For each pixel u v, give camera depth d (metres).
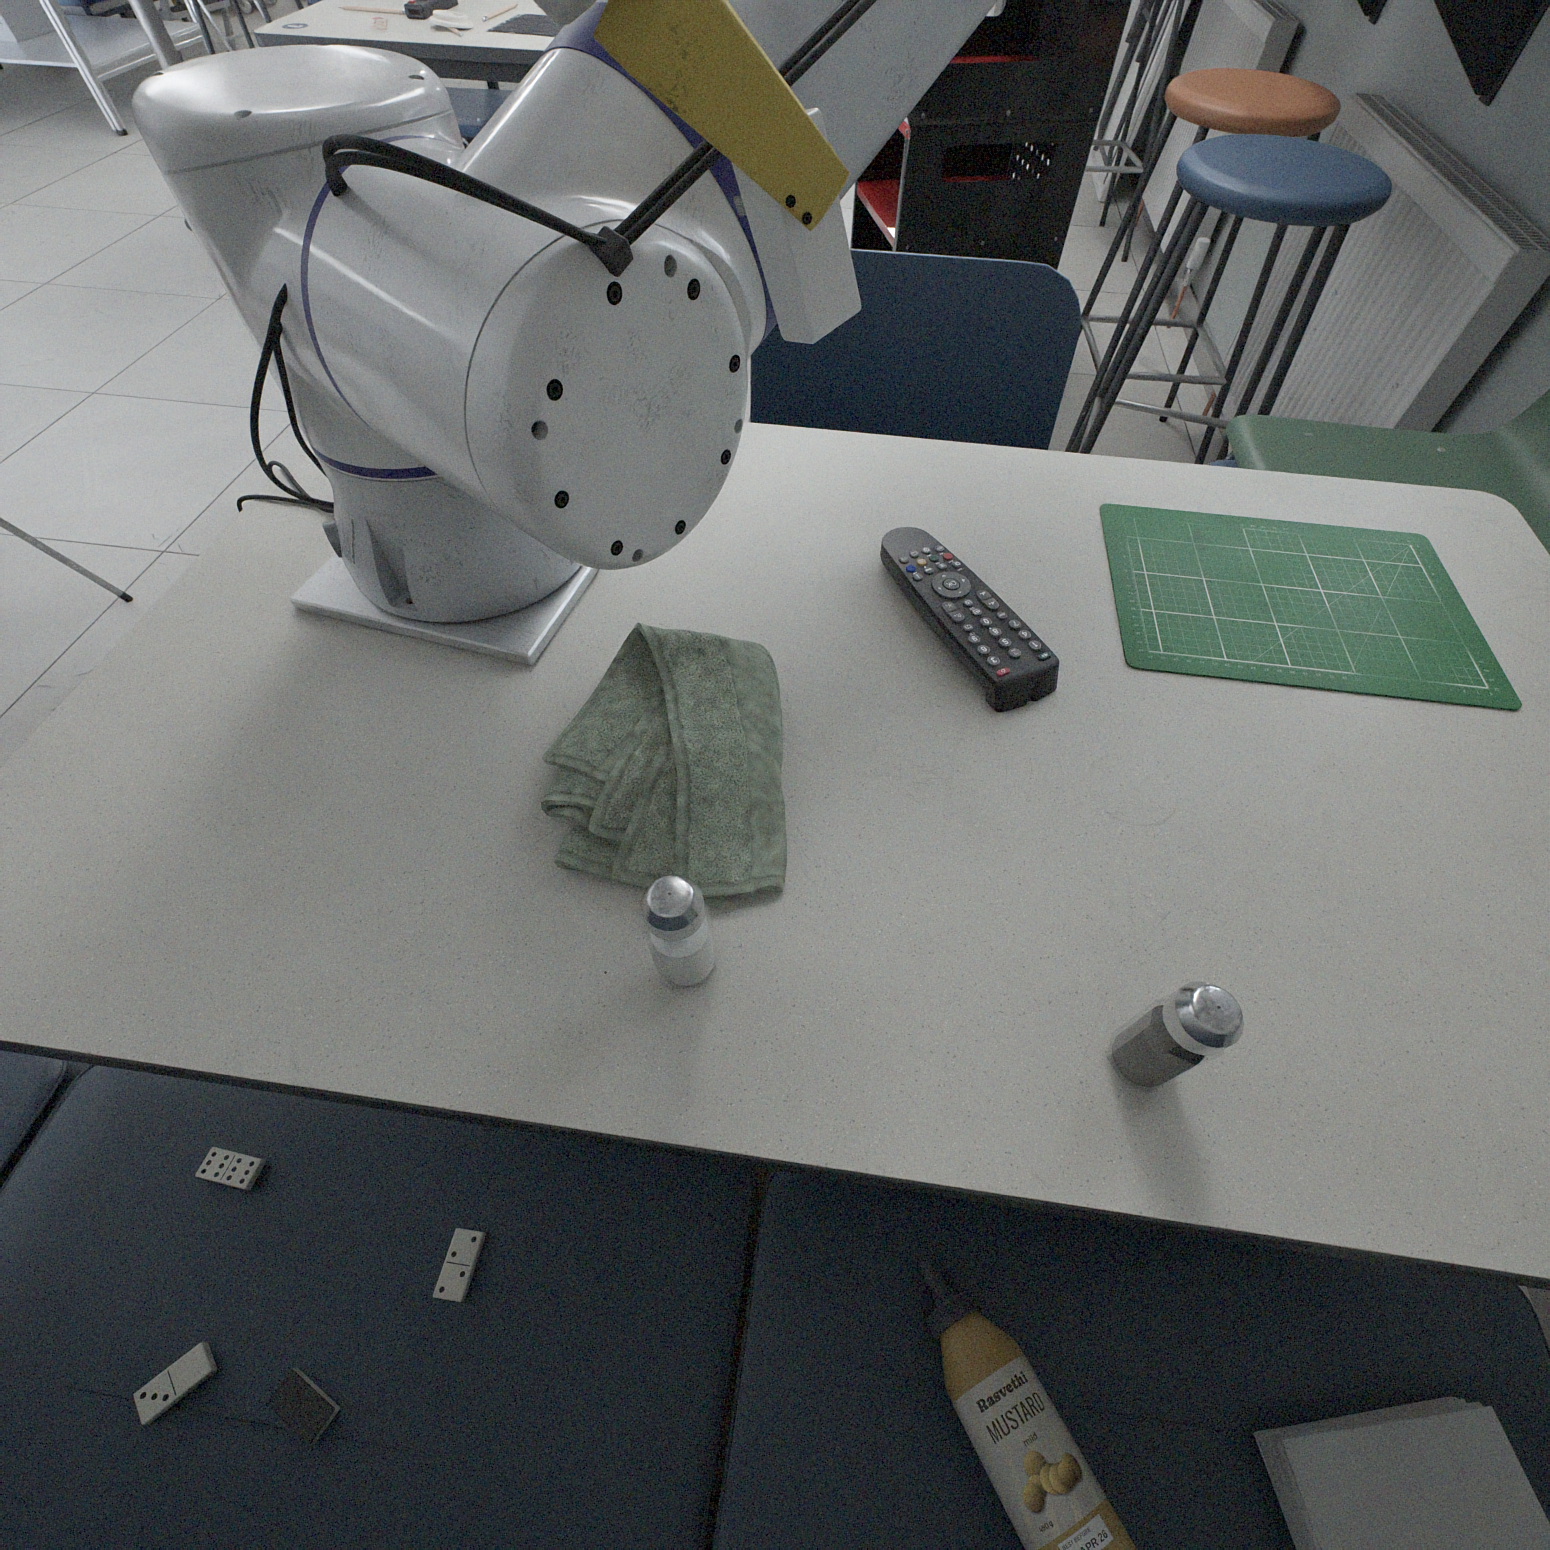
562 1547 0.492
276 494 0.669
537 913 0.440
